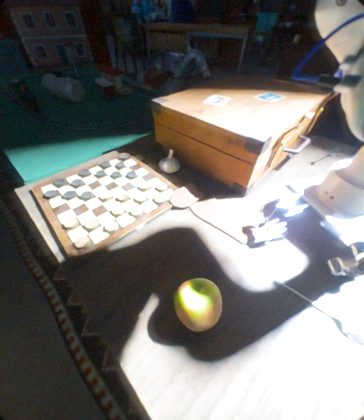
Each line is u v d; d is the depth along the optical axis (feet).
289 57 6.416
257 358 0.882
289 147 2.009
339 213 1.457
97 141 2.405
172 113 1.684
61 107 3.172
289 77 6.686
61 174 1.811
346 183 1.360
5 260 3.832
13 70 6.712
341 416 0.758
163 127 1.870
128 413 2.423
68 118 2.873
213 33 5.850
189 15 13.214
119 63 17.502
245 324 0.975
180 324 0.969
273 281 1.123
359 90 0.435
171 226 1.407
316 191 1.631
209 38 14.596
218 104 1.741
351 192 1.360
